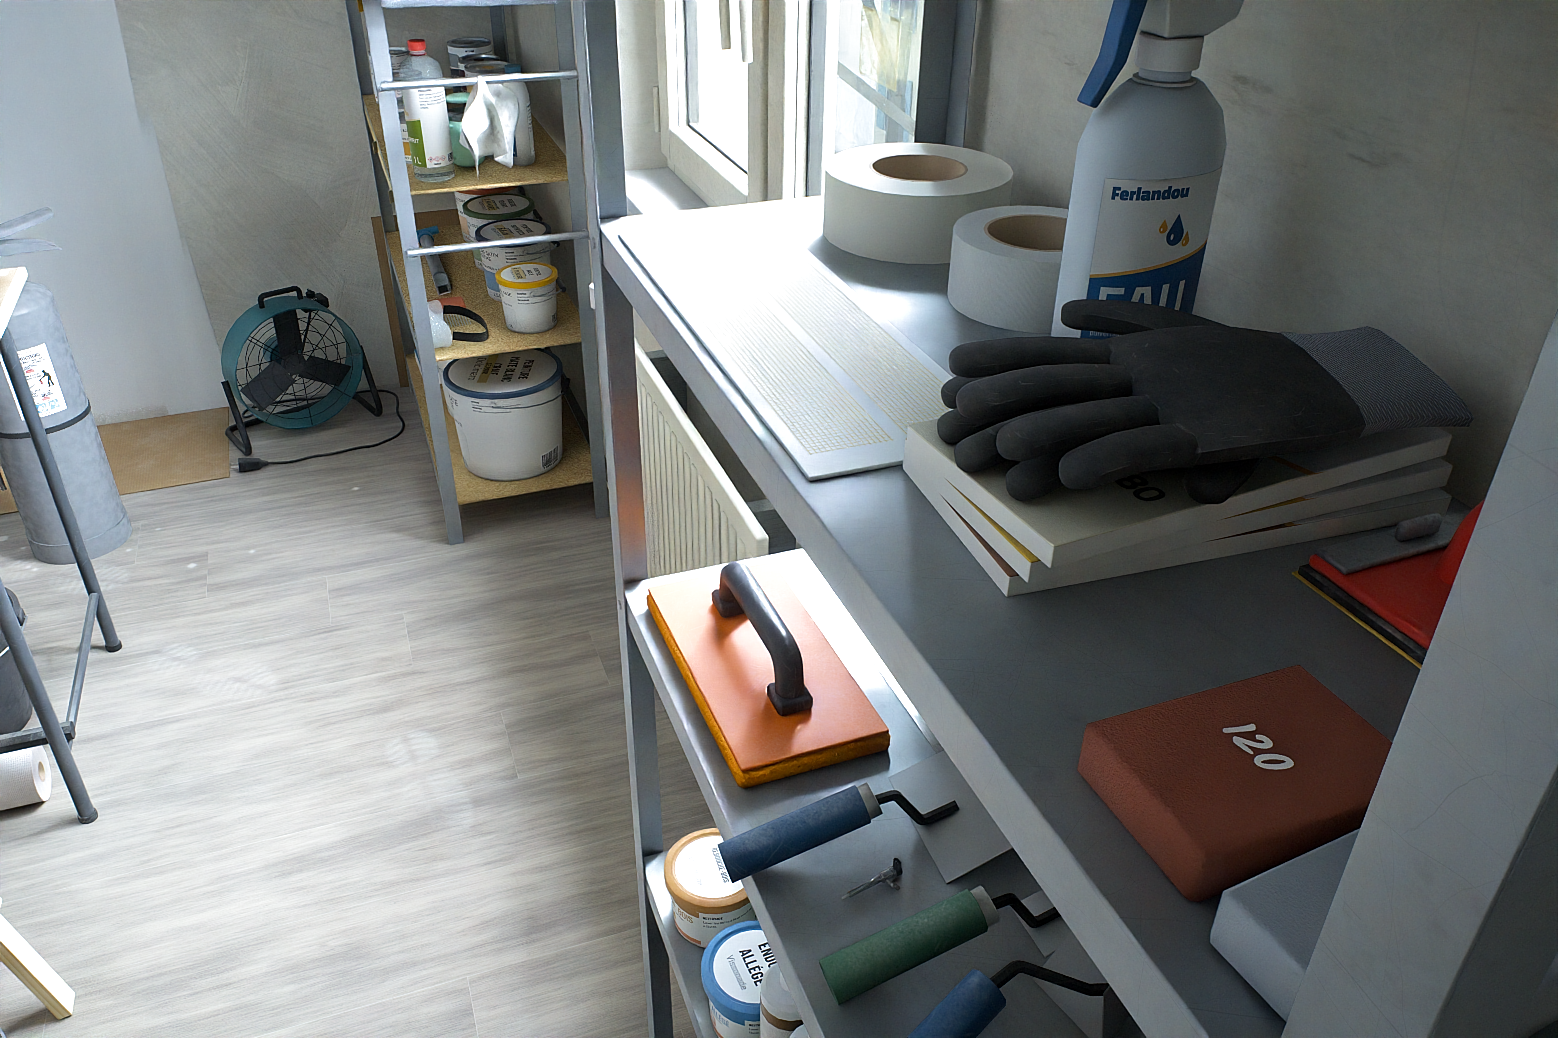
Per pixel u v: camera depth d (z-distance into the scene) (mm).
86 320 3154
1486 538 226
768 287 838
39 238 3019
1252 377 546
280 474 3078
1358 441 583
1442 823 248
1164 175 638
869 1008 766
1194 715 430
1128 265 663
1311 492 562
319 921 1894
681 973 1232
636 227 953
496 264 2780
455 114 2454
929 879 855
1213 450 517
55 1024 1736
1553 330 206
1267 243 727
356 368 3282
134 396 3294
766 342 758
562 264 3080
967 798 900
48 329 2510
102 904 1919
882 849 879
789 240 921
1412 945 262
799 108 1618
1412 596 511
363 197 3239
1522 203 567
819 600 1140
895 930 769
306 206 3201
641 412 1980
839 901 838
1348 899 278
